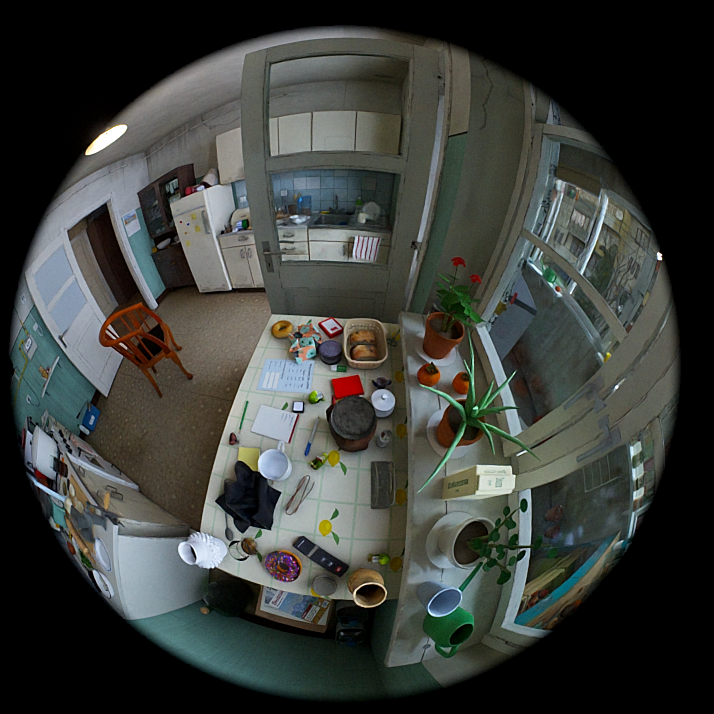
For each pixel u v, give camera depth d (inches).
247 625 15.74
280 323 36.22
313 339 33.70
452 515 15.20
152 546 14.94
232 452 23.42
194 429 52.60
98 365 48.76
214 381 63.59
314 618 15.83
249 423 26.11
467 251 23.30
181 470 44.14
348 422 19.67
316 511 19.96
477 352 28.92
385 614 17.96
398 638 6.72
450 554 10.31
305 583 14.19
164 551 17.16
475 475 12.85
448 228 21.47
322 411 27.79
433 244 27.43
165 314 87.23
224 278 84.53
